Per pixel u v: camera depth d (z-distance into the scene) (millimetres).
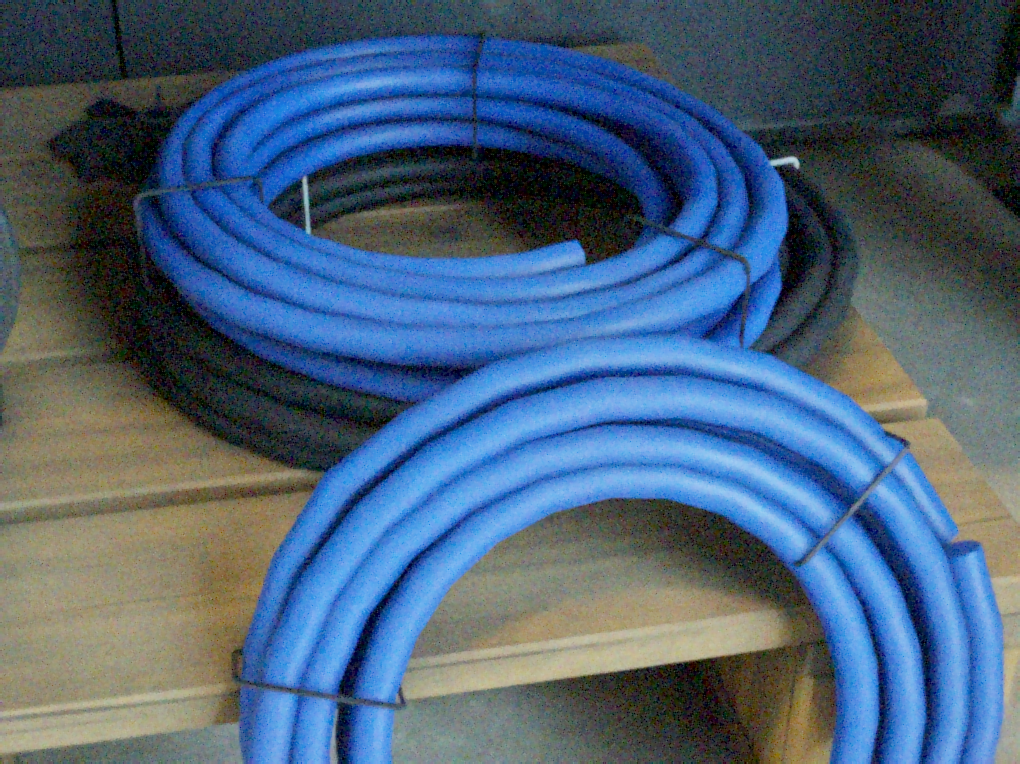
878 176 1265
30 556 615
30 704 545
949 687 575
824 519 554
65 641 573
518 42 831
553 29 1118
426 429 535
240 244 635
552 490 533
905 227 1189
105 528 630
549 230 854
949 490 655
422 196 881
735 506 546
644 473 539
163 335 687
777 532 551
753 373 554
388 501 523
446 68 803
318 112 796
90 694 550
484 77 800
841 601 559
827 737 639
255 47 1081
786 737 651
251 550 619
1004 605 613
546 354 543
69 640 573
